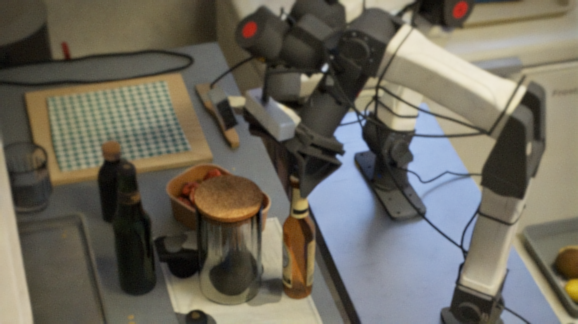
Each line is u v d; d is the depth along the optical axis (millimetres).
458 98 1394
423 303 1787
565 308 2539
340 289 1848
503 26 2418
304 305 1695
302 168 1505
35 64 2137
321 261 2640
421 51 1387
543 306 1794
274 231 1816
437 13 1745
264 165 1943
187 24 2801
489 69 2328
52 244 1764
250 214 1568
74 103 2028
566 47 2394
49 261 1736
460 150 2520
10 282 701
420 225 1927
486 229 1513
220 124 2008
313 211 1941
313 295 1713
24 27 2279
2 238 731
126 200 1571
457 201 1979
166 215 1834
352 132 2115
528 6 2478
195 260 1757
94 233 1794
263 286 1721
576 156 2648
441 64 1385
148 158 1923
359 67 1403
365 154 2051
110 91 2060
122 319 1657
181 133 1976
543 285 2592
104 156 1733
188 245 1782
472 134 1366
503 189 1430
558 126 2559
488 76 1396
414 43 1394
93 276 1709
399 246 1884
